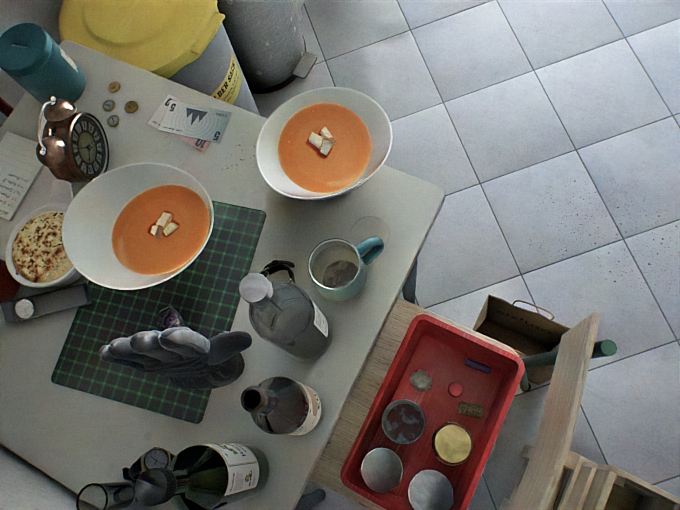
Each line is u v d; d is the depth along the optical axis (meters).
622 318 1.534
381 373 1.129
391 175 0.928
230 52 1.457
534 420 1.485
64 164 0.909
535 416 1.488
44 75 0.972
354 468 1.044
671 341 1.502
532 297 1.583
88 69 1.076
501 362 1.060
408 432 1.083
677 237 1.581
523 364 1.009
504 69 1.812
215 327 0.886
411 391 1.107
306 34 1.953
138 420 0.859
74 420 0.872
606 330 1.530
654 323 1.520
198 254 0.846
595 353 0.775
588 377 1.500
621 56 1.773
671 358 1.488
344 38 1.927
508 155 1.720
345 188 0.883
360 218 0.912
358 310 0.867
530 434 1.476
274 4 1.597
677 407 1.451
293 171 0.906
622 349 1.510
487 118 1.767
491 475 1.459
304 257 0.904
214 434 0.838
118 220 0.918
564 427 0.717
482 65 1.827
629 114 1.710
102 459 0.848
